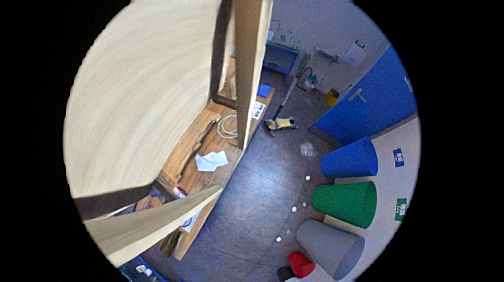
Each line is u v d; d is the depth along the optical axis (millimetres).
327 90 1786
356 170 556
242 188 1076
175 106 140
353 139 880
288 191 1056
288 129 1401
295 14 653
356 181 656
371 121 491
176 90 117
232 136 656
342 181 907
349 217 356
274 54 1789
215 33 86
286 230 841
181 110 166
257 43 83
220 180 544
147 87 65
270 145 1293
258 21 54
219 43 114
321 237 459
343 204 478
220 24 75
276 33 1210
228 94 670
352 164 609
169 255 242
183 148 530
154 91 78
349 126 797
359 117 602
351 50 563
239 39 85
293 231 825
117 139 52
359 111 558
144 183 132
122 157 65
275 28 1137
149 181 152
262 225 888
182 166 543
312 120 1502
